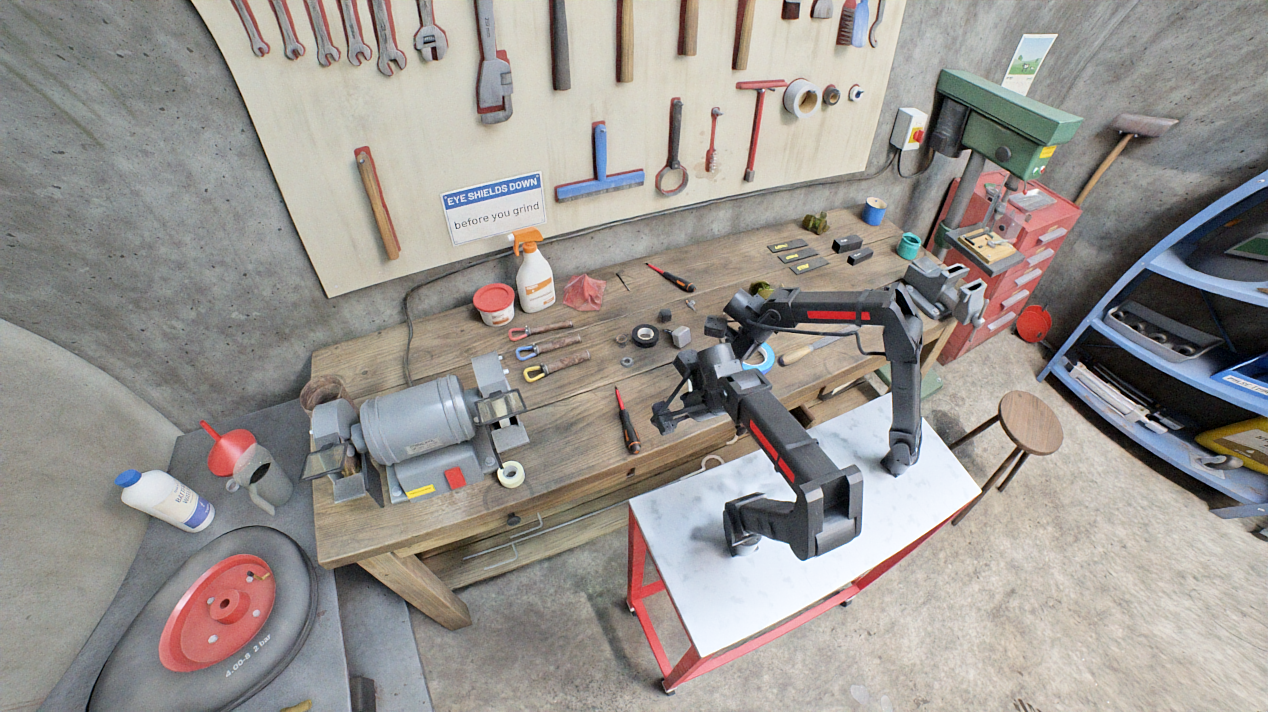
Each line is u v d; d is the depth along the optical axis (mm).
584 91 1123
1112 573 1583
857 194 1850
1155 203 1885
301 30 762
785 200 1700
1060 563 1612
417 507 962
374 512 945
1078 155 2099
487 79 980
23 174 740
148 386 1080
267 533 932
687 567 866
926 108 1681
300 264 1101
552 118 1138
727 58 1209
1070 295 2355
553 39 1005
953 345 2328
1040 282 2530
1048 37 1689
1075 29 1739
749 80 1283
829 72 1366
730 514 821
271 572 875
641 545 1094
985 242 1700
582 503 1712
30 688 779
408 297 1300
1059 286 2410
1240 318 1794
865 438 1066
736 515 807
